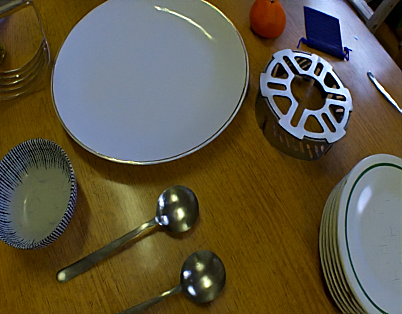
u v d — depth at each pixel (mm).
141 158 305
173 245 296
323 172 345
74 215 298
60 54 357
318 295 283
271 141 350
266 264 294
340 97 399
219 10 410
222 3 461
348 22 481
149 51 392
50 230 281
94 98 352
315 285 287
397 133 383
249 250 299
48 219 288
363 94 407
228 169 336
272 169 341
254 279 287
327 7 492
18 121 340
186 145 318
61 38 405
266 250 301
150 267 284
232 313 272
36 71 366
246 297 279
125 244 291
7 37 403
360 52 448
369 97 406
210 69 385
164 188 321
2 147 323
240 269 291
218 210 315
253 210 318
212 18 411
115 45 393
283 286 286
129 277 278
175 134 335
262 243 303
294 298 281
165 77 374
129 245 291
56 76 342
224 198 321
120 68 376
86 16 389
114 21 407
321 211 323
